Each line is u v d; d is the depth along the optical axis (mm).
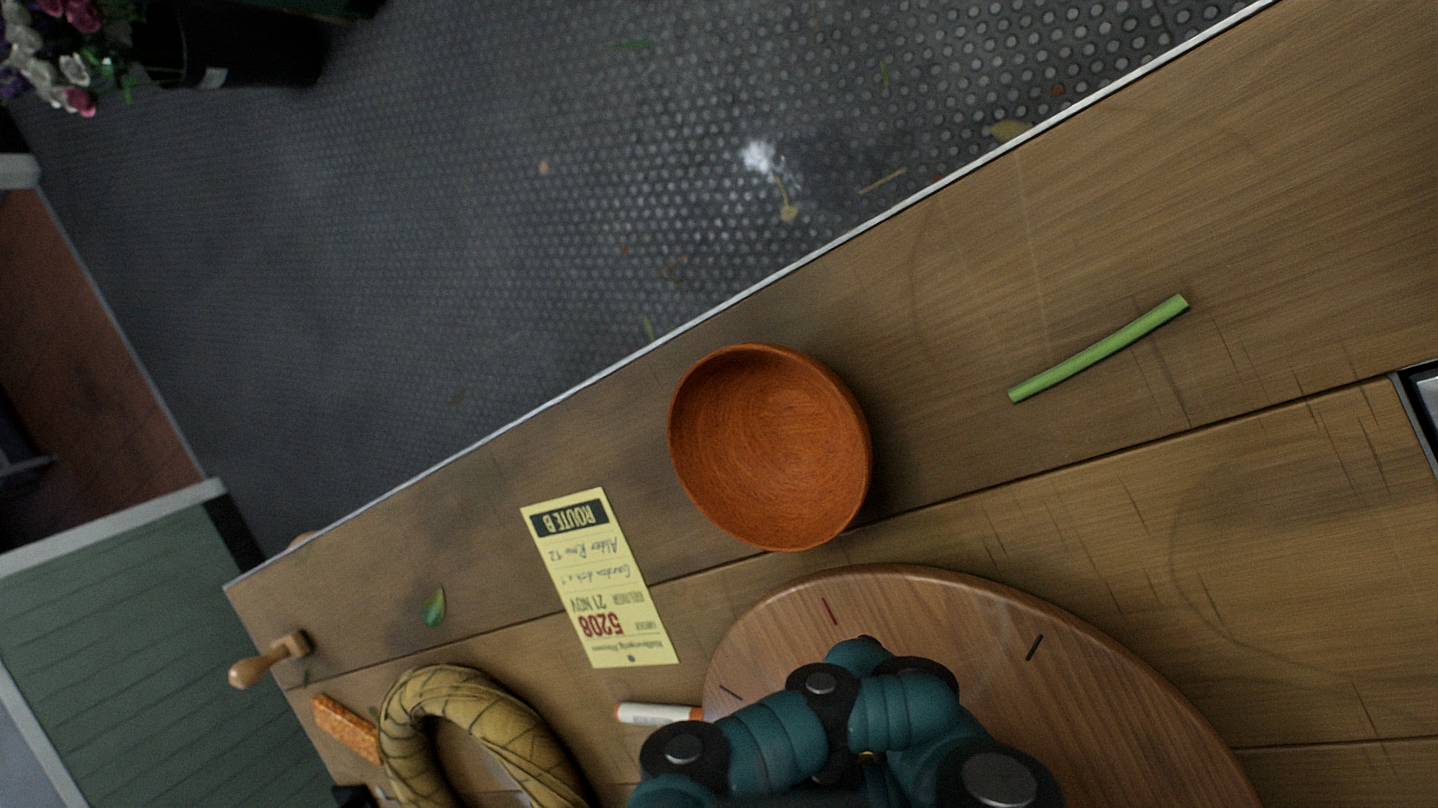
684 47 1322
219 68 1599
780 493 409
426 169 1740
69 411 3356
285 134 1958
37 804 2132
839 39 1186
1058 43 1042
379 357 2066
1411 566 292
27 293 3161
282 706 2696
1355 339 278
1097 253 312
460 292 1817
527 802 692
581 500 519
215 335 2480
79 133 2500
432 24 1591
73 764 2217
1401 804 322
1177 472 324
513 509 562
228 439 2673
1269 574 319
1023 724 362
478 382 1891
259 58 1663
